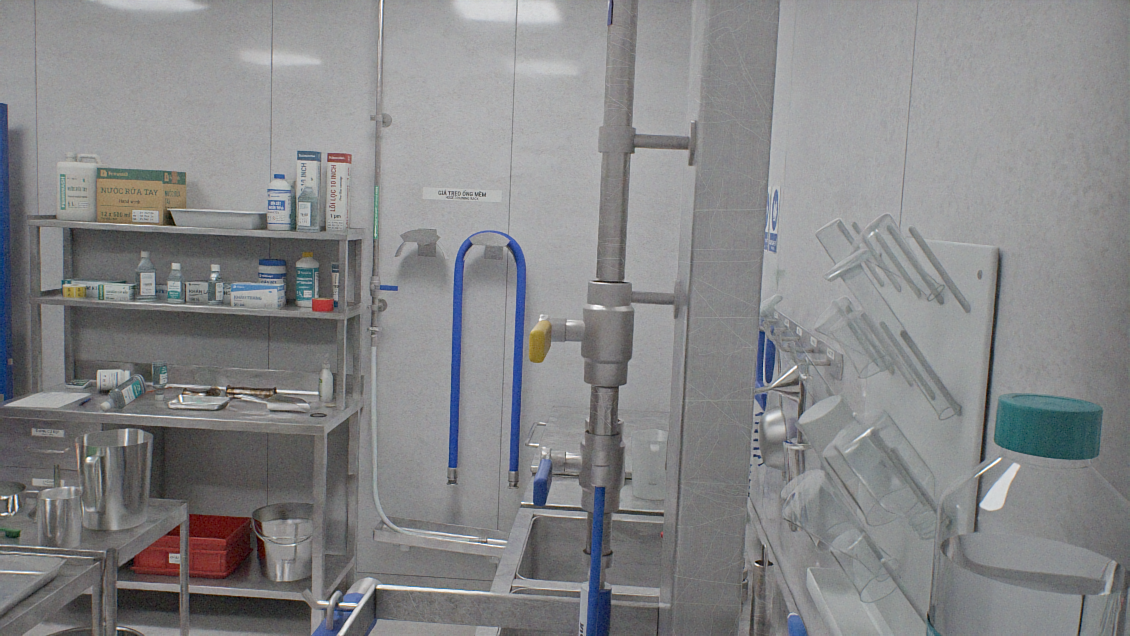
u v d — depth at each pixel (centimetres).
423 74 420.8
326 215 418.1
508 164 422.6
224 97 427.1
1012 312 95.9
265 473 444.1
